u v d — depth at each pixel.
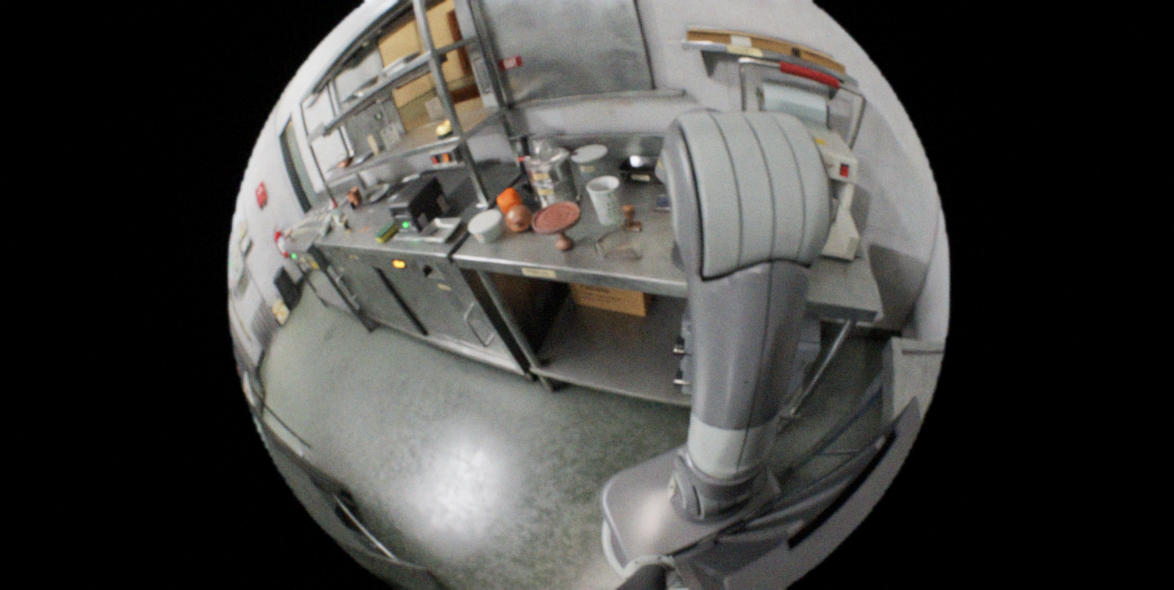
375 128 1.426
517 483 1.259
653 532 0.432
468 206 1.169
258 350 2.165
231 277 1.451
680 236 0.195
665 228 0.855
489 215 0.974
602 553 0.974
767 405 0.232
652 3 0.709
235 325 1.562
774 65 0.476
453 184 1.361
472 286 1.117
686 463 0.330
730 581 0.095
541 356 1.449
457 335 1.564
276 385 1.902
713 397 0.246
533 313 1.504
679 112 0.993
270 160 1.983
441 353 1.857
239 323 1.713
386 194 1.450
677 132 0.170
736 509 0.377
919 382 0.345
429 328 1.670
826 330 1.397
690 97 0.936
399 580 0.741
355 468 1.330
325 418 1.606
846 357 1.279
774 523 0.197
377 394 1.711
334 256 1.516
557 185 0.925
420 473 1.322
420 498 1.216
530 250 0.901
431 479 1.296
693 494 0.348
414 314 1.620
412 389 1.705
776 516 0.218
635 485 0.505
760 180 0.148
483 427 1.483
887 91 0.430
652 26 0.781
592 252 0.844
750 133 0.151
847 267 0.634
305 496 0.522
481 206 1.142
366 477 1.291
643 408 1.417
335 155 1.778
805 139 0.142
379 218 1.356
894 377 0.396
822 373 0.788
